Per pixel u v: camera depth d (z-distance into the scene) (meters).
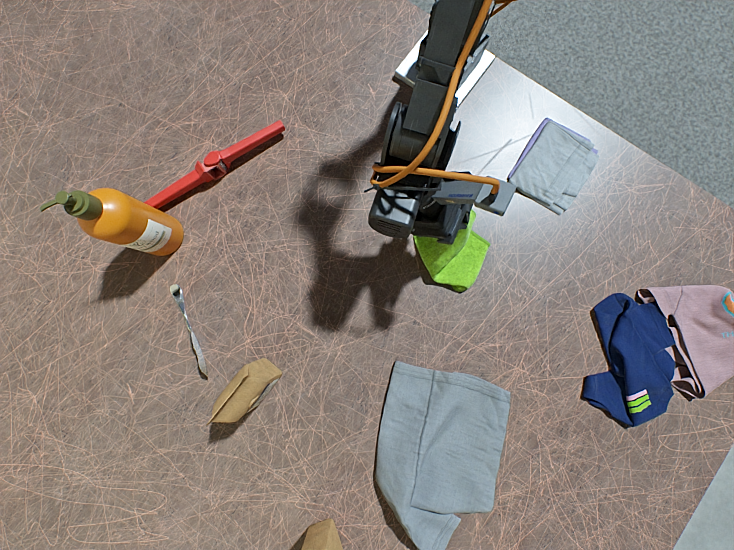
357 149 0.737
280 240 0.711
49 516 0.645
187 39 0.776
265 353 0.681
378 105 0.750
